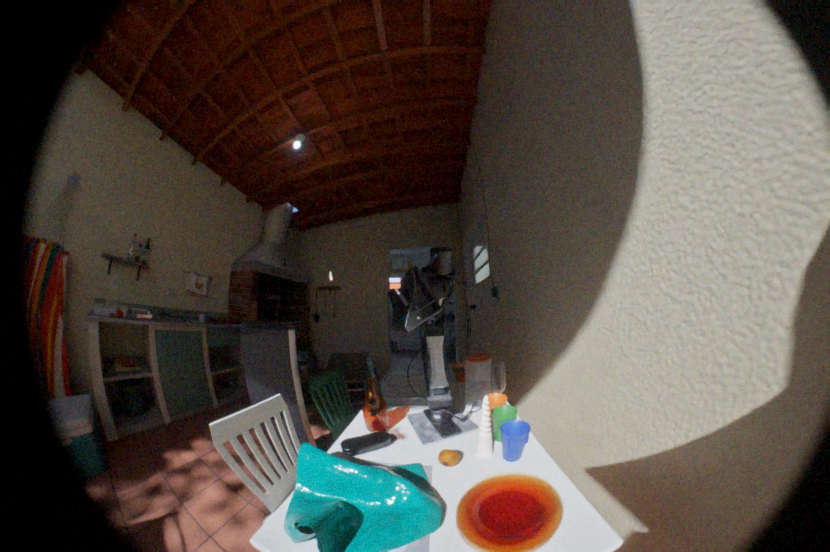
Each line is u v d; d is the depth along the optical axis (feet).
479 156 5.068
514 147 2.682
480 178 5.264
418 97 4.196
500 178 3.600
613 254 1.090
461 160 7.215
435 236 10.598
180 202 1.998
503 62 2.051
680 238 0.476
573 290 1.644
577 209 1.495
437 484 0.771
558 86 1.161
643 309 0.774
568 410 1.385
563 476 0.594
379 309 9.693
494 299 4.593
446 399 1.652
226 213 4.490
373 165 7.042
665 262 0.603
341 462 0.690
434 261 1.414
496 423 1.309
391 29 1.919
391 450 1.181
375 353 9.167
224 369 2.905
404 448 1.232
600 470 0.583
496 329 4.399
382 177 7.912
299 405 2.261
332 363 6.298
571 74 0.899
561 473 0.632
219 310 4.095
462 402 2.236
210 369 2.406
